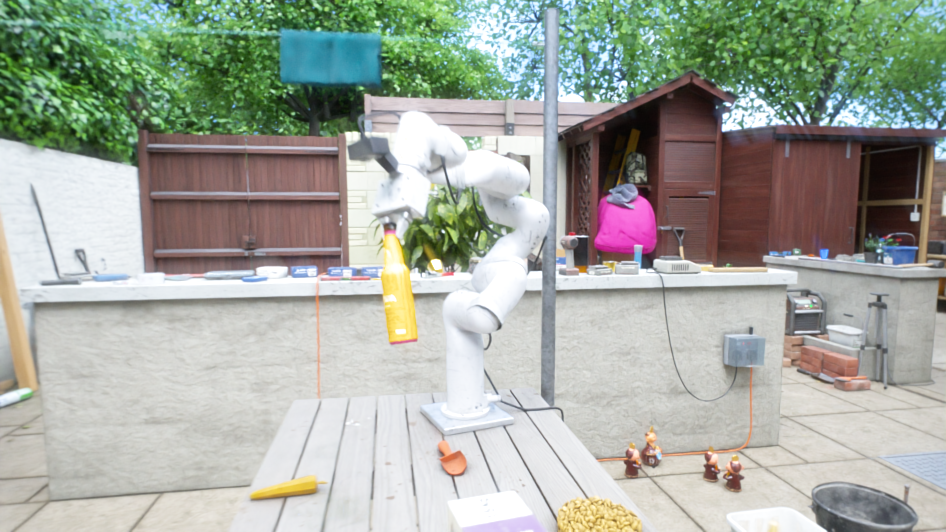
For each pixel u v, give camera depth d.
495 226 4.409
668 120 6.242
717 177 6.387
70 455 2.426
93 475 2.453
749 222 5.948
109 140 5.562
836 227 5.742
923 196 5.982
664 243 6.369
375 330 2.588
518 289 1.340
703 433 2.924
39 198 4.500
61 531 2.189
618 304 2.771
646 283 2.747
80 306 2.372
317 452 1.215
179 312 2.440
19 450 2.964
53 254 4.462
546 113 1.553
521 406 1.524
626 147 7.091
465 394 1.371
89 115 4.937
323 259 6.758
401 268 1.013
